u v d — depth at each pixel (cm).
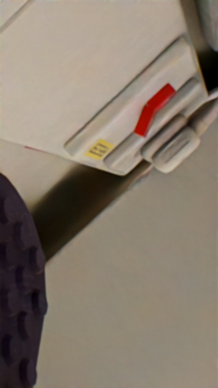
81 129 52.5
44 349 89.1
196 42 86.3
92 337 88.2
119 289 88.0
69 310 88.9
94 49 40.6
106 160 66.9
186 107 69.7
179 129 68.6
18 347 9.7
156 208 87.8
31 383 9.8
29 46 33.6
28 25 31.7
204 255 86.5
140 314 87.4
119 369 87.4
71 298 88.9
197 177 87.1
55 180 90.9
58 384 88.6
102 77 46.1
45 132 46.8
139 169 134.5
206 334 85.9
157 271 87.3
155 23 45.1
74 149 52.4
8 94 36.6
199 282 86.4
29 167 76.9
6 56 32.7
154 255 87.5
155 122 66.3
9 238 10.1
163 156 68.5
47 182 88.6
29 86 37.9
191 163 87.4
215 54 100.1
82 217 131.2
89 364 88.1
